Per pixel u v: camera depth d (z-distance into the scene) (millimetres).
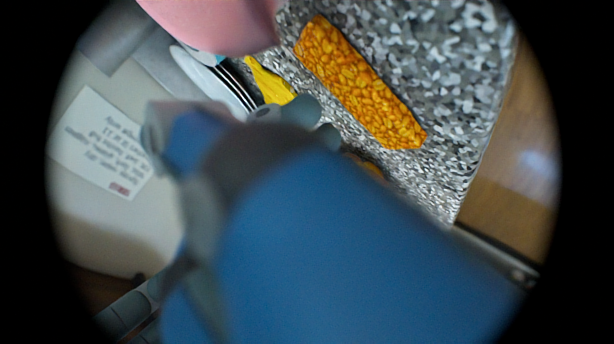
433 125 157
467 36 92
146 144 90
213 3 85
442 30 99
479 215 1908
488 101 111
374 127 185
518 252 1880
